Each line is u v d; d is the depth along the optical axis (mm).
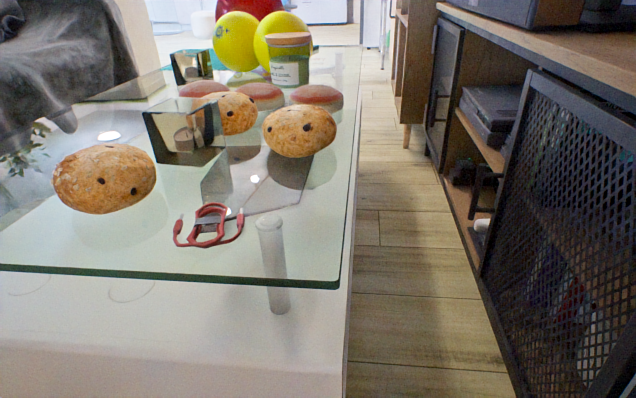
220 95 594
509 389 669
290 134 487
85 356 437
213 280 316
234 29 929
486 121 814
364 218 1170
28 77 1332
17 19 1719
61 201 396
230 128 586
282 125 493
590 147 403
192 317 467
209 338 438
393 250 1027
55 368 459
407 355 738
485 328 787
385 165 1497
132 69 1842
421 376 698
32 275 547
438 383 684
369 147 1663
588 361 394
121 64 1837
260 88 709
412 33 1366
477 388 673
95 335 448
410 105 1504
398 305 853
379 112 2093
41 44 1559
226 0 1039
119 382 459
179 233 365
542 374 493
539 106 524
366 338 777
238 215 380
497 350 740
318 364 403
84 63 1604
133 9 2165
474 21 817
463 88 1008
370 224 1140
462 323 801
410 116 1528
